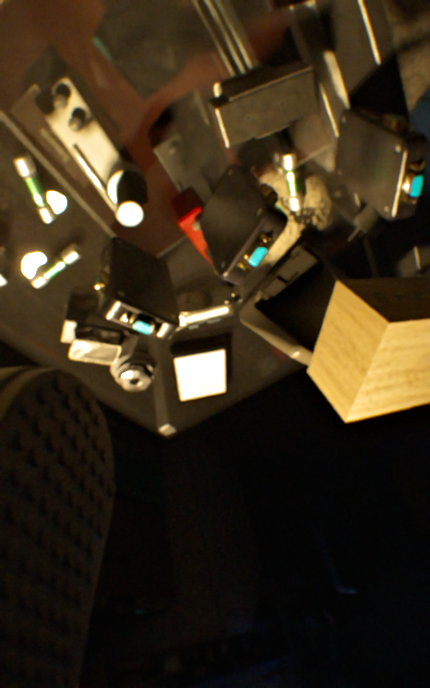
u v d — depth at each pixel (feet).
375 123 0.805
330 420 8.876
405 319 0.807
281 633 11.129
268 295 1.244
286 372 7.028
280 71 0.762
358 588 17.749
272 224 0.781
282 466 10.130
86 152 1.307
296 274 1.209
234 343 6.090
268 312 1.340
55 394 0.188
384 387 0.931
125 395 6.358
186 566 5.613
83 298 4.769
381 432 10.192
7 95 1.901
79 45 1.828
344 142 0.957
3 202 3.666
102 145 1.305
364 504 15.291
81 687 4.852
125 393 6.320
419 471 9.506
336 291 0.949
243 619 5.345
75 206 3.911
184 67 2.045
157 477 6.469
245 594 5.835
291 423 8.504
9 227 3.870
